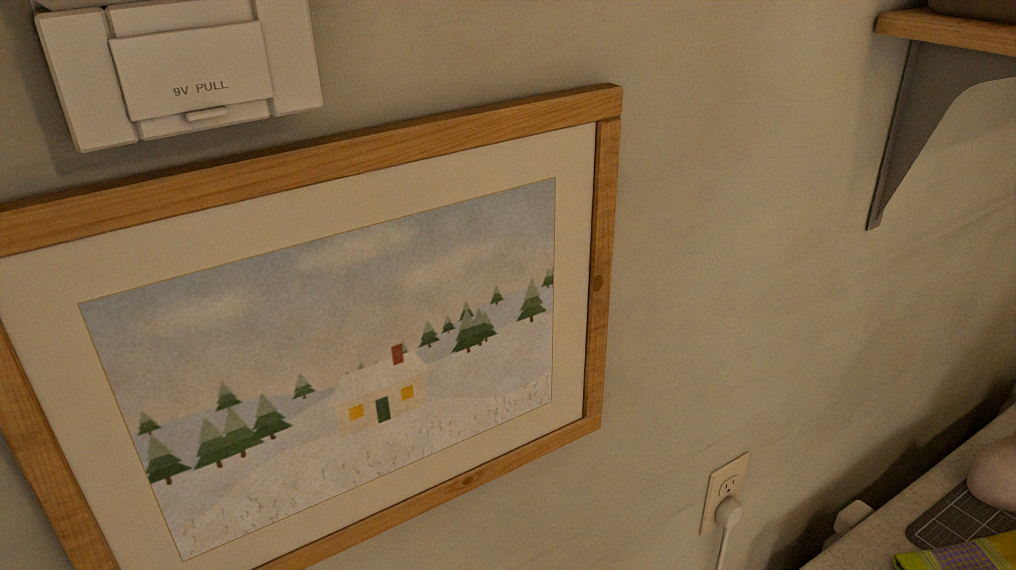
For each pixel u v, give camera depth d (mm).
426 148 416
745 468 870
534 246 503
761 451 888
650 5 488
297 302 417
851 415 1006
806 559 1168
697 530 882
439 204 443
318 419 463
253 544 479
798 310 786
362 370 466
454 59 423
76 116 300
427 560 611
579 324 567
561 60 467
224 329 398
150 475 412
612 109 482
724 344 729
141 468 406
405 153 409
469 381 526
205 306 386
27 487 387
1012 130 913
